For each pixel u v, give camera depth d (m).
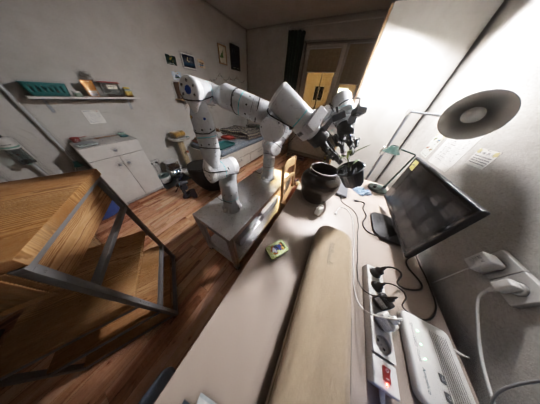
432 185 0.488
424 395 0.267
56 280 0.324
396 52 0.892
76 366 0.598
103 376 0.637
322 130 0.447
